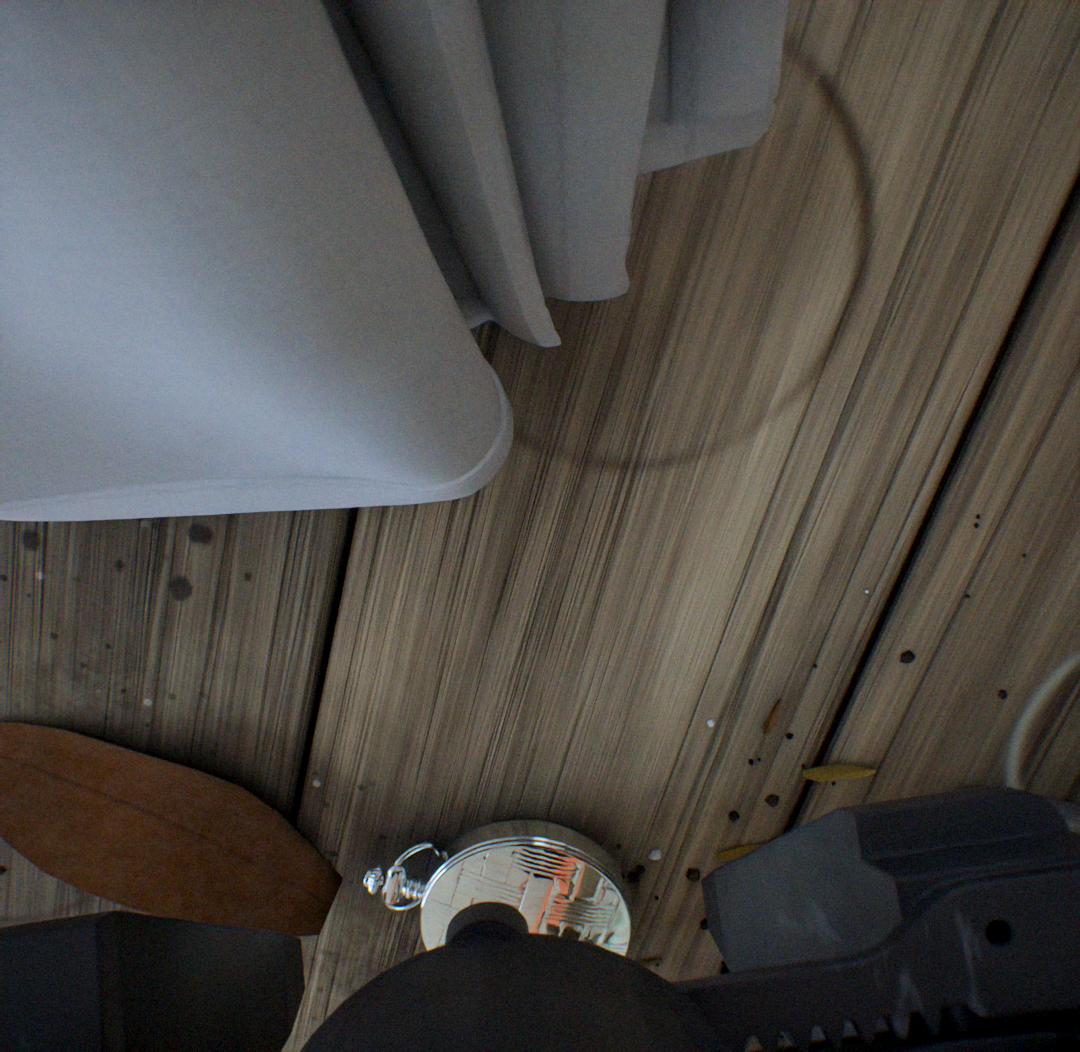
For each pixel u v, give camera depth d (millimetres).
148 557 193
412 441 120
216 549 191
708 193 162
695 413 177
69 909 230
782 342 171
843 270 166
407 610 195
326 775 212
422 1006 85
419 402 107
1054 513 182
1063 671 193
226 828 216
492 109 83
